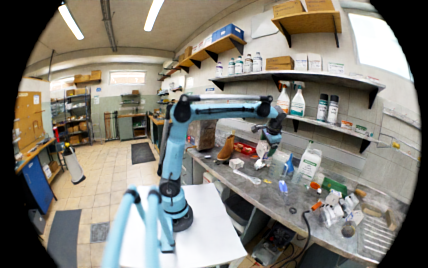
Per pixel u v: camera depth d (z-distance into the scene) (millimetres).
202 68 1844
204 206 545
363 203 300
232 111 349
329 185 568
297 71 606
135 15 968
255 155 1097
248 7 911
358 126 385
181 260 264
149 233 90
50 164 753
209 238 372
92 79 2248
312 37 562
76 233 423
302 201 497
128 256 211
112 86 2998
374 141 278
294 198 528
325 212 334
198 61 1831
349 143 519
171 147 332
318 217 368
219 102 1604
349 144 520
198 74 1961
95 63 2206
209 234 391
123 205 120
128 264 182
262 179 720
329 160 656
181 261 260
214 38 1163
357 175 454
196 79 2030
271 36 852
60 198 625
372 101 302
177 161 351
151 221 108
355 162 461
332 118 532
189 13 1216
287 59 670
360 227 192
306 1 321
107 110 3118
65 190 815
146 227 97
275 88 964
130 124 3400
